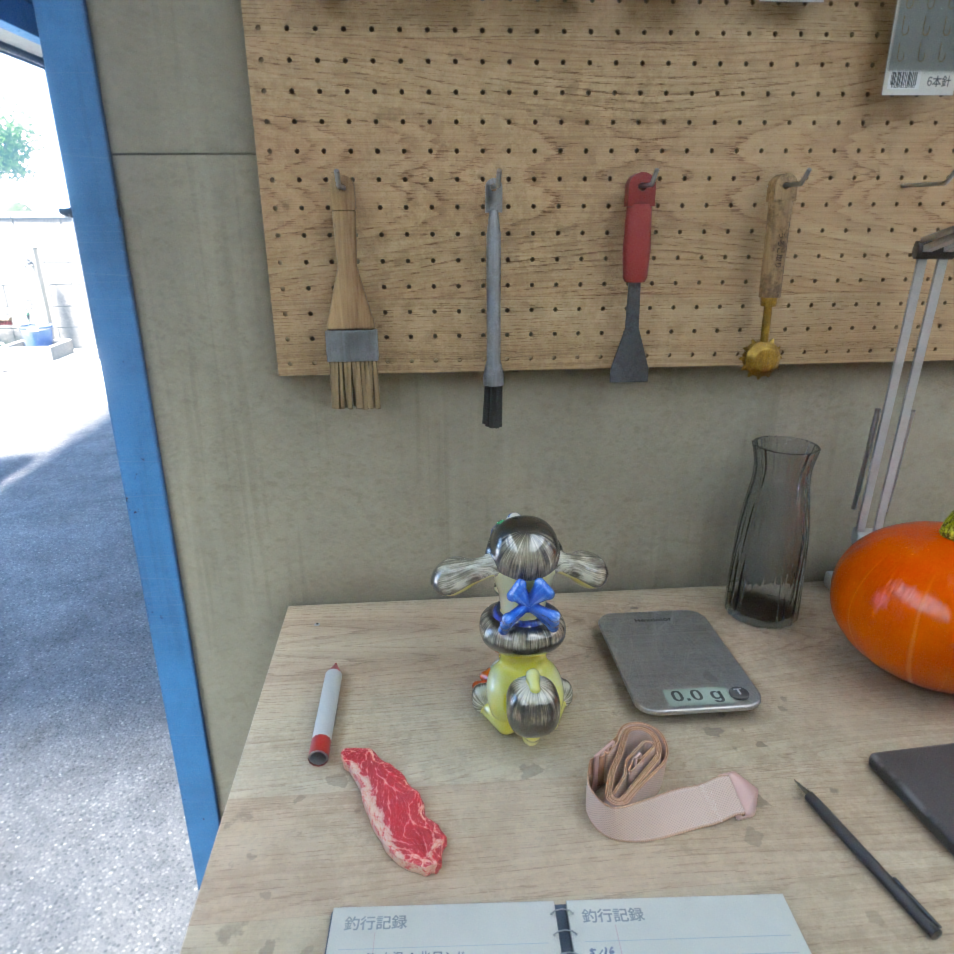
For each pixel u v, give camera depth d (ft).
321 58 2.142
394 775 1.917
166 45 2.166
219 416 2.563
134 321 2.411
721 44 2.216
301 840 1.764
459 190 2.298
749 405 2.713
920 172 2.396
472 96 2.210
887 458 2.836
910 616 2.095
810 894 1.616
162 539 2.684
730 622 2.683
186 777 3.060
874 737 2.094
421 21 2.131
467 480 2.723
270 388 2.544
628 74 2.224
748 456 2.784
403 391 2.587
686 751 2.045
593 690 2.308
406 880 1.656
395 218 2.311
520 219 2.344
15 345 20.839
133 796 5.109
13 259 21.154
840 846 1.737
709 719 2.173
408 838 1.726
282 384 2.543
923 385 2.742
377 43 2.141
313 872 1.678
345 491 2.699
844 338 2.571
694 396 2.683
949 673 2.072
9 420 14.459
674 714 2.129
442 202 2.307
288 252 2.320
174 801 5.063
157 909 4.278
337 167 2.247
